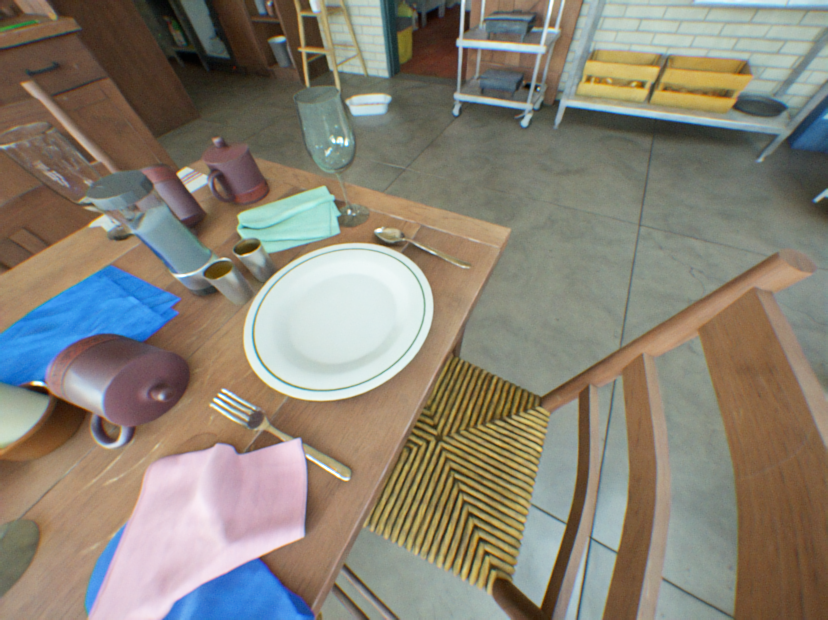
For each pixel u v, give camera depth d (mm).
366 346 394
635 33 2117
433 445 587
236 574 263
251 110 2830
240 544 261
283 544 273
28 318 449
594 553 828
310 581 264
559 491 917
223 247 538
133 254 539
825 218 1570
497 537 505
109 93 1353
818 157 1903
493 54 2528
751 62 1972
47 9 1900
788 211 1616
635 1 2010
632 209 1692
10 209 652
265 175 678
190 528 281
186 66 3795
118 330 433
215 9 2965
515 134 2287
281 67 3182
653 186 1809
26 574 277
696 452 961
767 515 194
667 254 1476
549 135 2251
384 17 2773
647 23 2056
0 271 649
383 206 586
